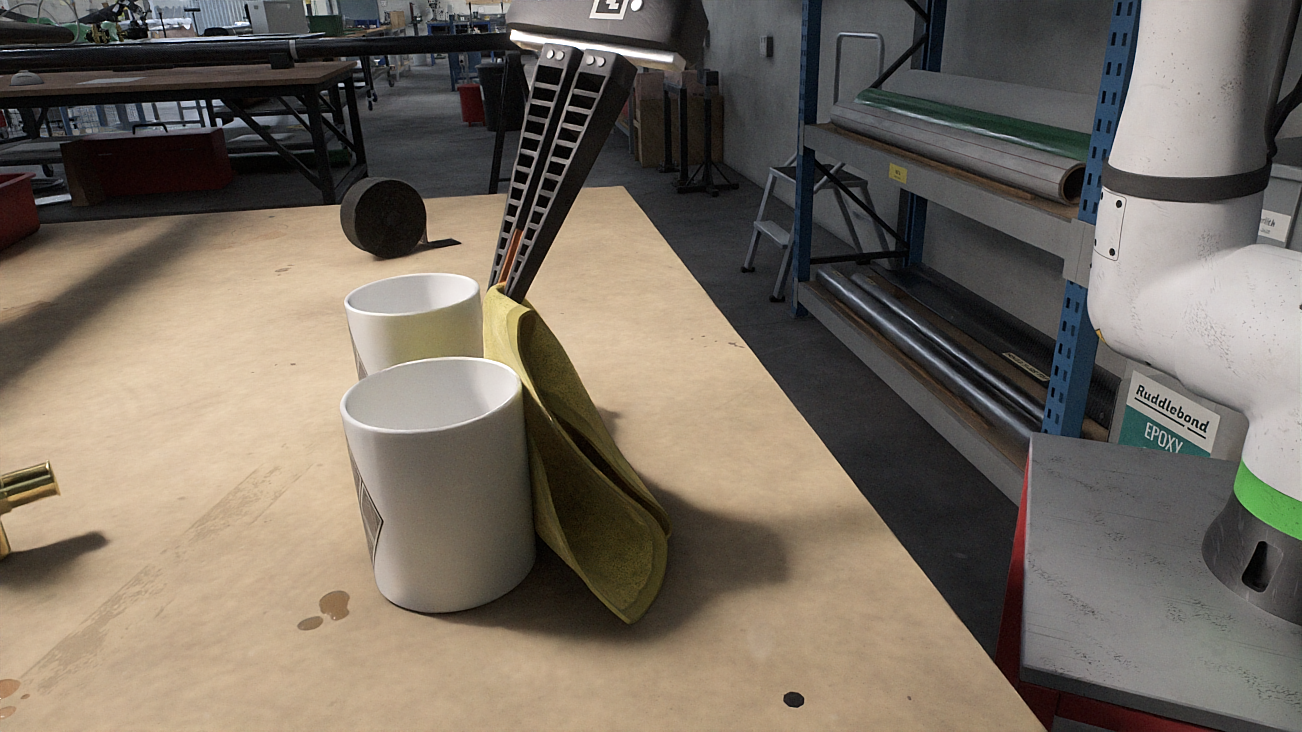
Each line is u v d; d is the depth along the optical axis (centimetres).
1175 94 67.4
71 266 96.5
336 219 114.5
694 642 37.2
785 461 51.4
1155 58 68.0
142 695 35.2
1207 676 60.0
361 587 41.4
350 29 1138.0
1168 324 71.2
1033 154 189.5
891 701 33.7
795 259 332.1
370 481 37.1
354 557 43.6
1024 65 277.7
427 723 33.4
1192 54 65.8
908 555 42.5
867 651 36.3
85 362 69.5
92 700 35.0
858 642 36.9
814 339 316.1
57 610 40.4
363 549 44.3
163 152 410.2
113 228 113.3
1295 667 60.5
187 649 37.7
